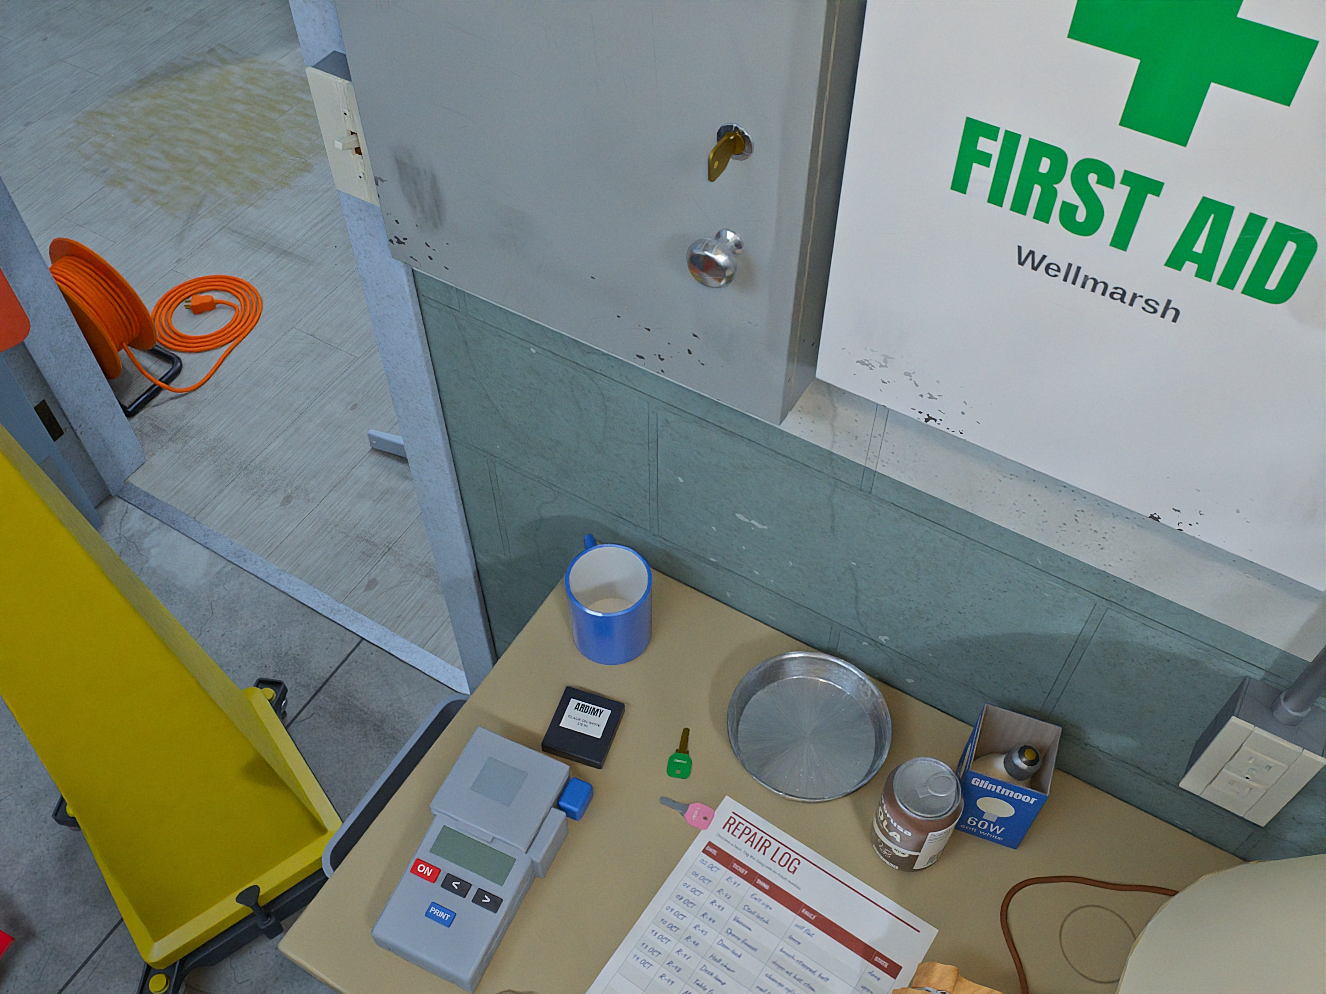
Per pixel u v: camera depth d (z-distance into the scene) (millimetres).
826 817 1085
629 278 828
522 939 1018
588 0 678
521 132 783
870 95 563
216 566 2172
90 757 1341
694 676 1174
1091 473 655
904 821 974
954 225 589
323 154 2917
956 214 584
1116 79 494
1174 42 470
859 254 635
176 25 3283
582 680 1171
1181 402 590
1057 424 644
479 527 1410
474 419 1241
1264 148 480
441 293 1111
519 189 824
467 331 1133
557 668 1180
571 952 1011
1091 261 562
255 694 1843
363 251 1107
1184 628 896
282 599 2128
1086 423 633
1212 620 875
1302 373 542
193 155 2919
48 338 1998
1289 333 532
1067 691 1028
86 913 1783
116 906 1790
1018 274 589
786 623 1195
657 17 661
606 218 798
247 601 2126
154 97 3072
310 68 912
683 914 1030
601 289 853
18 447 1179
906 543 1004
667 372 879
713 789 1102
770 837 1072
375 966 1004
